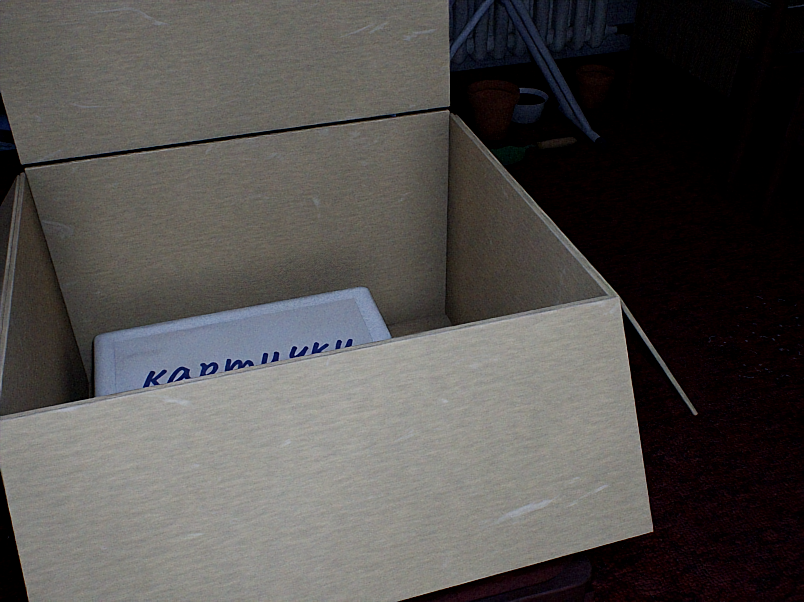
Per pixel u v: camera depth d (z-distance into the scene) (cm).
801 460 133.9
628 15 257.9
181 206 72.0
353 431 47.7
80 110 65.8
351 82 71.0
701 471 132.4
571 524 51.2
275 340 70.9
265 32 67.1
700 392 147.1
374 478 48.1
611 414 51.5
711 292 171.2
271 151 71.6
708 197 202.8
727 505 126.8
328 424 47.3
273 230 75.9
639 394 146.9
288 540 47.1
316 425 47.2
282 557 47.1
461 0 226.9
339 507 47.7
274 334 71.6
